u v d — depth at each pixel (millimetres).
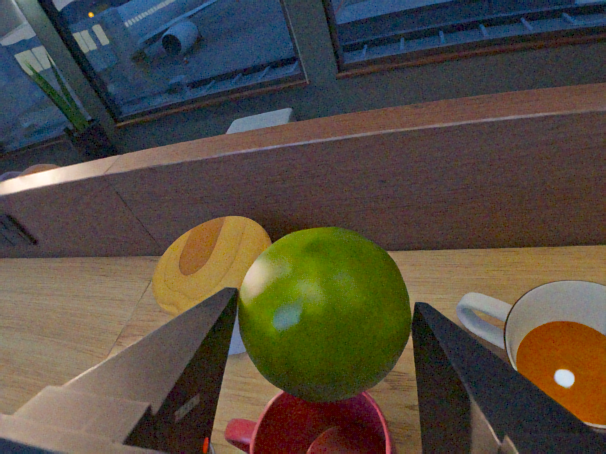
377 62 2352
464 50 2150
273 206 386
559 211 305
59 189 454
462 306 268
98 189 434
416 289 349
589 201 289
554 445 61
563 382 221
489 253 352
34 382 407
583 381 217
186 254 344
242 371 341
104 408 65
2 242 605
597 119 237
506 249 349
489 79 2223
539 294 240
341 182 341
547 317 251
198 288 305
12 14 2533
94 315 463
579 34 1900
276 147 328
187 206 419
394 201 343
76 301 497
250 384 328
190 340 99
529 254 337
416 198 334
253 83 2675
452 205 330
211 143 374
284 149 327
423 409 114
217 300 127
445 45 2168
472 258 354
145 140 3308
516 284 319
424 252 378
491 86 2253
